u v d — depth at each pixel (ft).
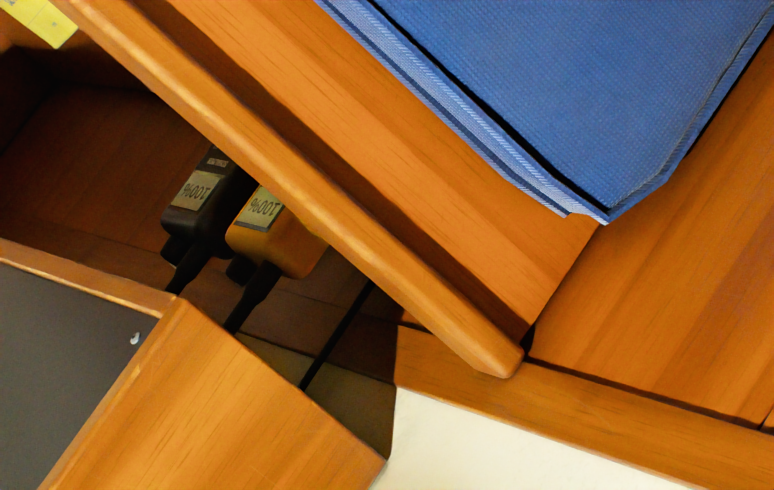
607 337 3.520
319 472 3.669
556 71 3.467
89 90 5.914
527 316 3.670
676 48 3.572
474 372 3.711
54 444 3.555
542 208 3.659
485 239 3.611
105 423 3.468
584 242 3.709
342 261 4.308
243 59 3.357
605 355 3.494
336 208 3.415
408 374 3.856
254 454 3.605
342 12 3.383
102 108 5.761
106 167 5.487
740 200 3.497
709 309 3.377
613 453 3.307
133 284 3.690
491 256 3.621
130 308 3.678
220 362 3.554
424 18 3.330
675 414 3.261
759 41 3.645
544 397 3.523
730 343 3.290
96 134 5.676
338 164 3.460
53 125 5.942
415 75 3.442
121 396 3.477
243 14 3.348
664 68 3.565
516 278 3.650
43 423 3.633
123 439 3.486
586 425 3.398
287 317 4.304
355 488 3.707
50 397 3.677
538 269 3.670
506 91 3.426
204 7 3.315
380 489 3.713
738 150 3.586
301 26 3.399
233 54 3.348
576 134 3.503
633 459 3.265
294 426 3.635
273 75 3.385
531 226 3.653
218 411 3.563
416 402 3.801
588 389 3.452
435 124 3.538
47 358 3.785
